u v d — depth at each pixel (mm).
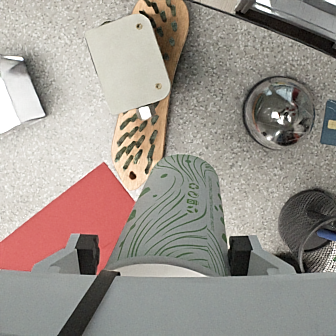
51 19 398
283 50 394
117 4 391
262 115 372
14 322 118
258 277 145
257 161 425
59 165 437
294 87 367
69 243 183
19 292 133
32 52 408
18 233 460
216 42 396
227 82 406
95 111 421
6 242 464
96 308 121
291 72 399
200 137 422
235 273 184
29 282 139
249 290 137
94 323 120
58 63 409
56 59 408
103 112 420
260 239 447
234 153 424
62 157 435
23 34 403
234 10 1233
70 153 433
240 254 180
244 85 406
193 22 392
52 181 443
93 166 436
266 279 143
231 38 394
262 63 399
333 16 1078
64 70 411
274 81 376
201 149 425
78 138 429
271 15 1119
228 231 446
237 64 401
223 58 400
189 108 415
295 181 428
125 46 311
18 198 450
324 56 393
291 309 126
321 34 1112
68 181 442
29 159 438
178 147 426
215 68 403
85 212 447
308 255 430
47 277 143
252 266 179
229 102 411
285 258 447
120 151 381
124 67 316
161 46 383
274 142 382
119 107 324
